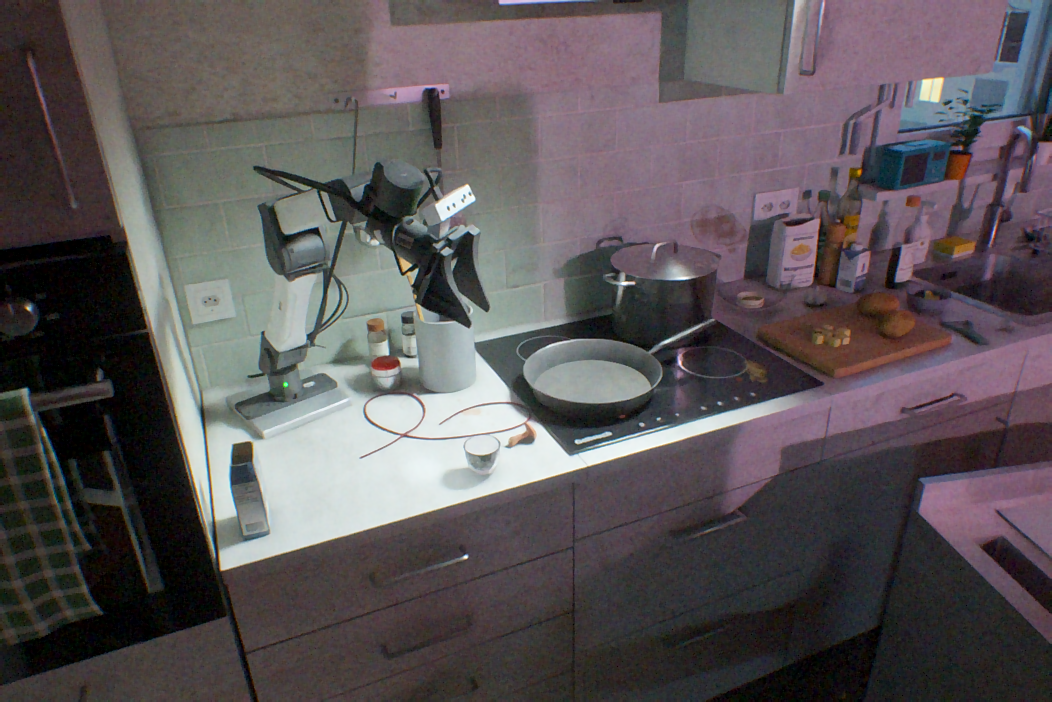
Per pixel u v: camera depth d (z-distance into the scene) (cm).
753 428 146.9
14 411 84.6
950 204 234.7
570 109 171.3
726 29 162.7
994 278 226.7
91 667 111.9
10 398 84.9
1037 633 109.9
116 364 93.5
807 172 206.6
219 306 156.5
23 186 84.5
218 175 147.3
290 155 151.2
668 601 161.1
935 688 134.6
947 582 128.5
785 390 153.8
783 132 197.9
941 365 163.2
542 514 136.4
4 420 84.5
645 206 189.9
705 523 155.7
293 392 152.4
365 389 161.0
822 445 160.9
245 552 115.5
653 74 176.6
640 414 147.1
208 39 137.9
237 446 118.6
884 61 158.1
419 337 155.1
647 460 138.8
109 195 88.2
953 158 214.8
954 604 127.3
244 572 113.8
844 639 208.9
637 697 170.5
